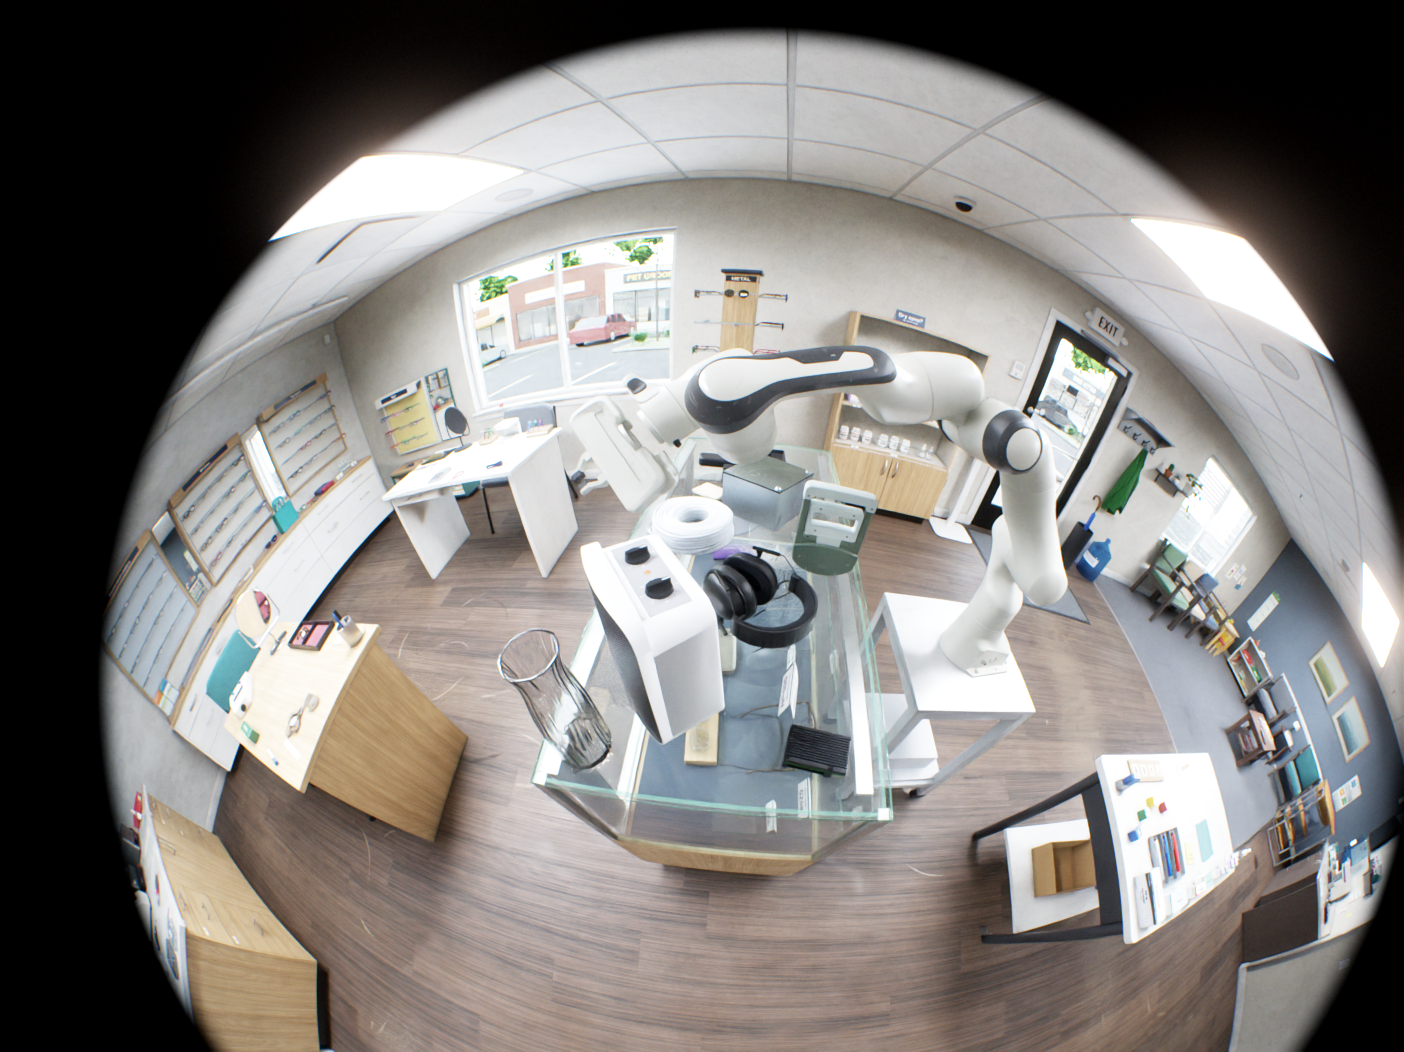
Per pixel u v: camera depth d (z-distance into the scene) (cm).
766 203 93.9
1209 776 74.4
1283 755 149.3
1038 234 54.2
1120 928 53.5
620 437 44.5
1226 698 224.4
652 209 93.3
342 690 67.4
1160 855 58.7
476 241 76.5
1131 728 178.8
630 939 107.4
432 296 101.2
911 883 126.1
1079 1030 78.8
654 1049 84.7
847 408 218.9
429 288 93.5
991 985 100.2
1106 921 59.9
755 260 131.5
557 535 203.1
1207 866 54.2
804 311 161.6
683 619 34.1
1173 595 227.2
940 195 58.1
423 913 94.0
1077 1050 72.2
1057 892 92.4
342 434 145.6
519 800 129.5
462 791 126.7
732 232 113.4
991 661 87.1
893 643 95.5
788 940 112.7
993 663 88.0
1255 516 139.2
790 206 95.1
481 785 129.9
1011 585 71.3
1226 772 162.7
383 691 87.9
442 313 118.4
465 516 240.9
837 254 123.2
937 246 103.2
